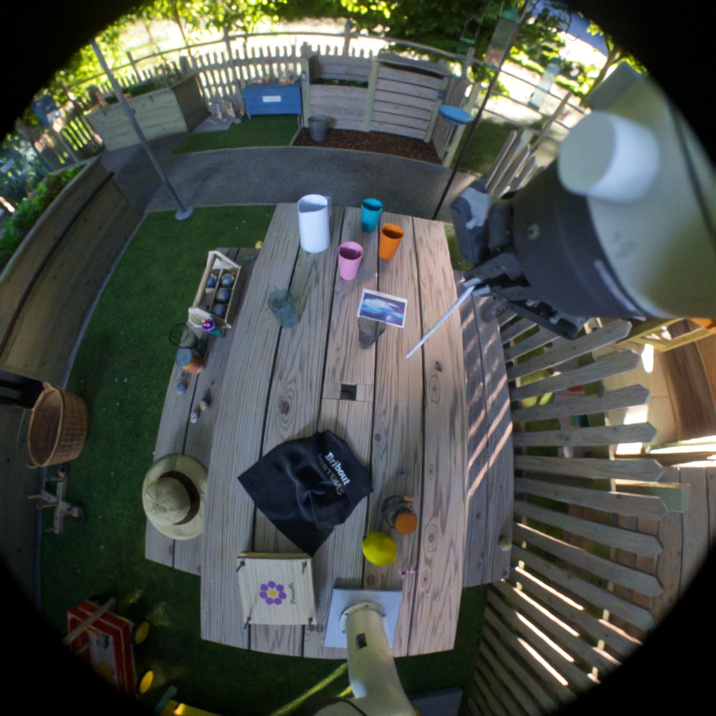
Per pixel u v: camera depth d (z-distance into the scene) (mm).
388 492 529
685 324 2088
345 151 2230
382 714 154
